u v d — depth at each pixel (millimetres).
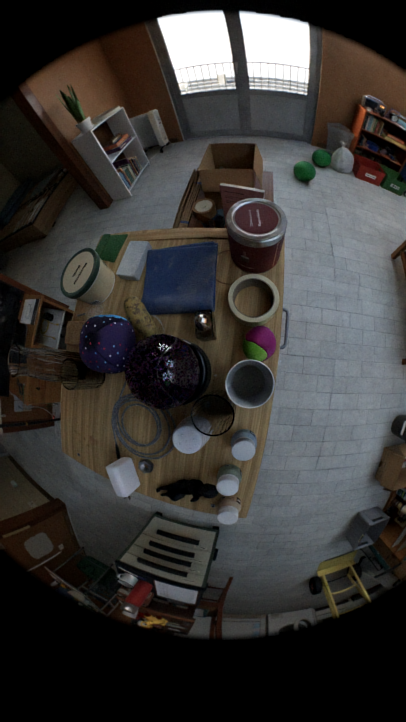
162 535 691
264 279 385
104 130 1023
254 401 314
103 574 507
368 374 1010
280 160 1483
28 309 803
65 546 611
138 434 380
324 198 1323
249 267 404
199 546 651
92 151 948
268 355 342
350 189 1330
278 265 427
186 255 446
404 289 1083
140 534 651
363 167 1191
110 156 1180
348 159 1197
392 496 696
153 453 362
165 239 475
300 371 1076
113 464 316
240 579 670
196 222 792
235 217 328
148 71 652
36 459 1100
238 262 410
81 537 847
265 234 313
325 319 1121
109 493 998
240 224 323
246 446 297
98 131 967
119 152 1172
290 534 800
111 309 453
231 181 670
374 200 1282
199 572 425
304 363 1082
